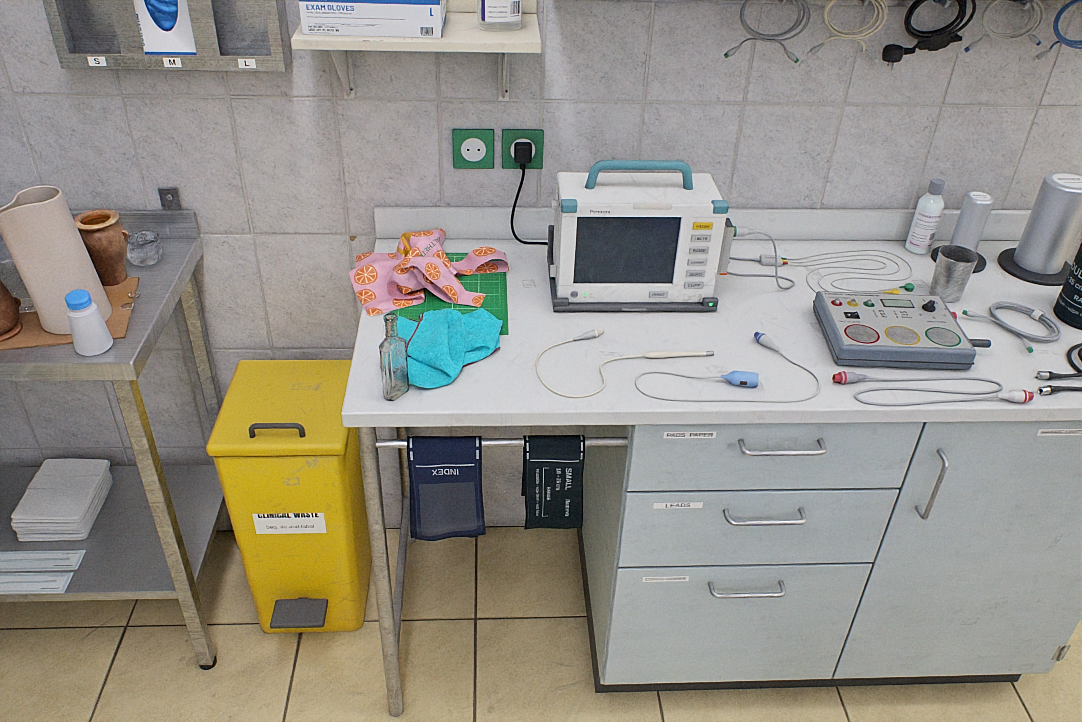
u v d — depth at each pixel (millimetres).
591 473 2124
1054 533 1732
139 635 2156
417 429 2261
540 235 1939
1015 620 1885
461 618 2229
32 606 2215
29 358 1545
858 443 1570
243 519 1932
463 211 1897
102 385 2135
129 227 1880
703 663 1917
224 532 2430
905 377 1578
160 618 2198
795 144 1867
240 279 1986
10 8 1636
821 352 1632
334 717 1998
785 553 1727
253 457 1830
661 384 1540
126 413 1645
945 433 1567
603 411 1478
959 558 1761
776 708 2050
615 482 1728
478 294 1746
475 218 1908
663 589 1771
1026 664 1978
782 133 1851
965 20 1737
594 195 1637
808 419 1510
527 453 1567
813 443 1565
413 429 2261
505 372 1554
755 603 1810
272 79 1734
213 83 1733
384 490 2377
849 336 1593
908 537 1718
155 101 1748
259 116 1775
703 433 1538
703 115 1820
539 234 1938
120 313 1659
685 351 1605
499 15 1560
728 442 1554
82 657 2103
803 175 1908
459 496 1615
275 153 1821
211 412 2152
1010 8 1712
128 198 1862
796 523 1627
